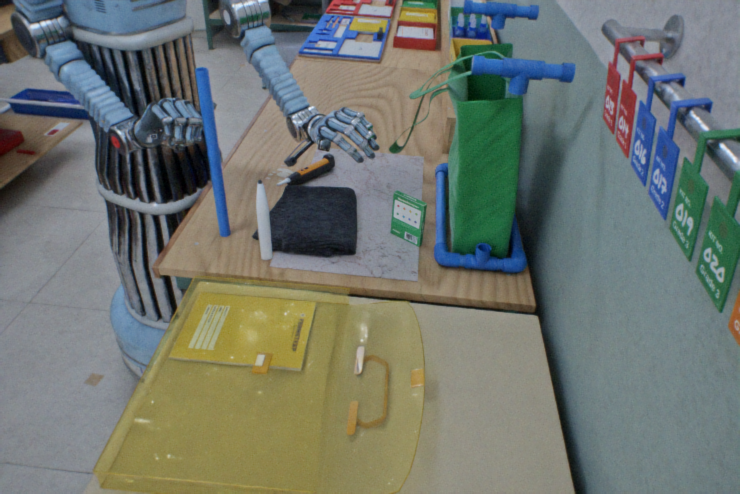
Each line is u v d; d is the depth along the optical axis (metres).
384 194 1.229
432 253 1.063
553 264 0.980
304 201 1.130
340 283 0.977
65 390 1.666
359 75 1.846
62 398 1.642
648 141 0.475
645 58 0.498
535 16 1.080
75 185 2.608
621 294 0.672
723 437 0.444
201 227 1.092
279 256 1.028
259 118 1.525
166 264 0.994
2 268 2.101
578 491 0.751
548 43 1.184
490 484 0.683
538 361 0.852
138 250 1.418
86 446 1.520
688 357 0.508
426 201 1.217
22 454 1.491
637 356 0.612
